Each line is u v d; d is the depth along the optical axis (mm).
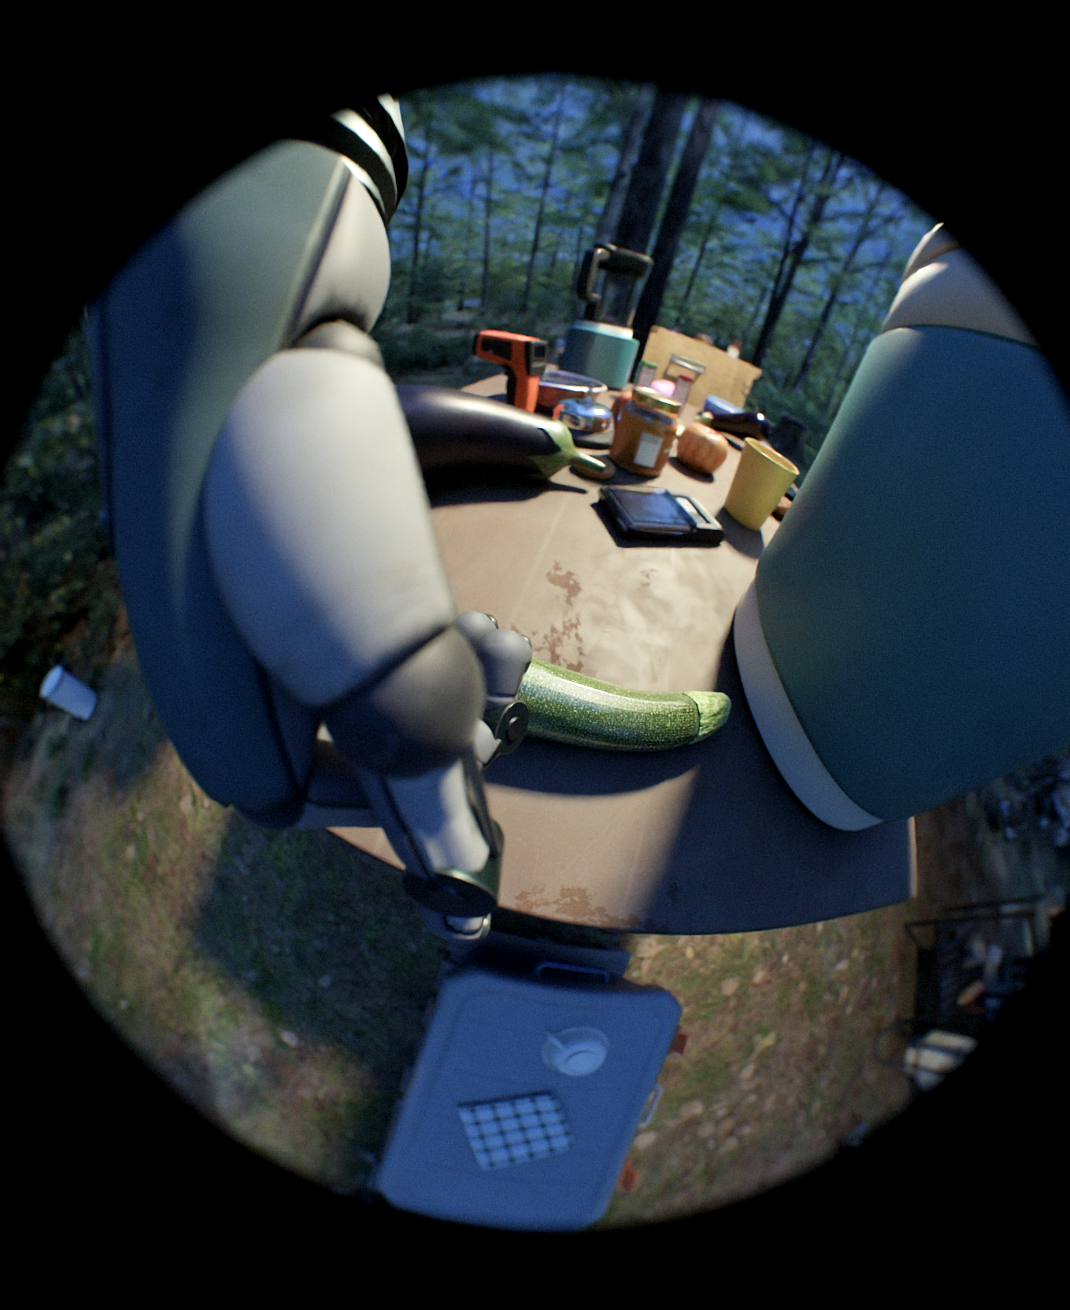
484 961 426
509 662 85
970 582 52
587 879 141
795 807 172
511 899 130
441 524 263
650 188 739
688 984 638
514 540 263
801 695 155
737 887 141
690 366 815
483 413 242
